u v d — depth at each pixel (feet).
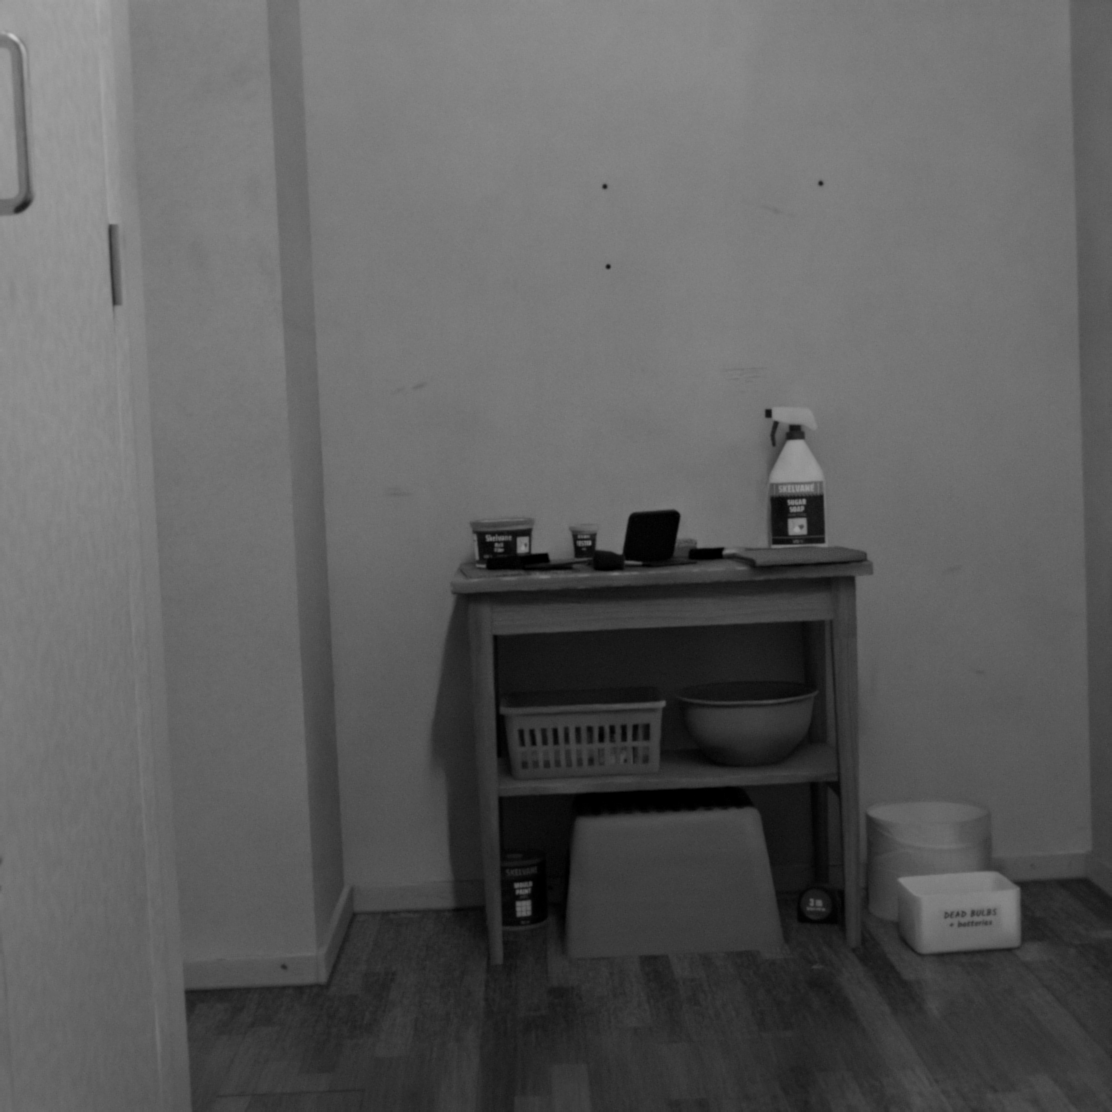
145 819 5.207
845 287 10.350
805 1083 7.448
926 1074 7.485
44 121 4.438
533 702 10.076
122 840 4.926
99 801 4.691
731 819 9.459
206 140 8.897
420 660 10.454
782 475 10.045
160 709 5.667
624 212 10.309
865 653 10.482
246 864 9.123
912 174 10.315
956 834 9.689
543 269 10.324
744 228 10.323
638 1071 7.679
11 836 3.903
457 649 10.452
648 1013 8.447
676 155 10.293
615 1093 7.432
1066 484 10.436
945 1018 8.181
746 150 10.296
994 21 10.267
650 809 9.623
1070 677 10.506
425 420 10.369
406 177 10.282
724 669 10.478
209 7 8.857
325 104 10.251
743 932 9.411
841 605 9.233
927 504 10.433
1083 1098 7.134
